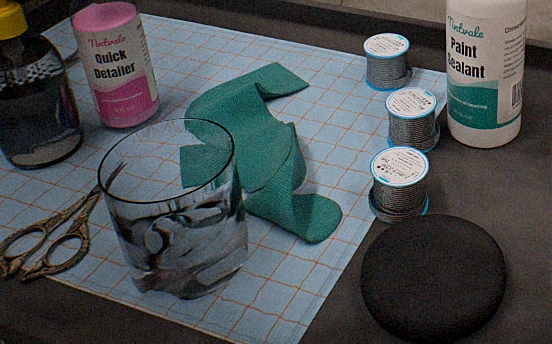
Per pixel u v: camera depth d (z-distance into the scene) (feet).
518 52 1.946
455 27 1.906
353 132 2.123
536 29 8.082
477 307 1.502
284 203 1.727
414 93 2.070
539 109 2.227
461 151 2.050
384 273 1.578
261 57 2.493
